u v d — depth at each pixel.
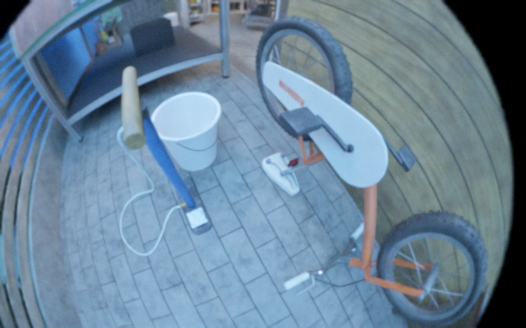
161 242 0.653
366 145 0.263
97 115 1.018
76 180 0.766
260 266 0.625
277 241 0.668
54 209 0.630
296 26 0.284
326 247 0.653
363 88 0.450
